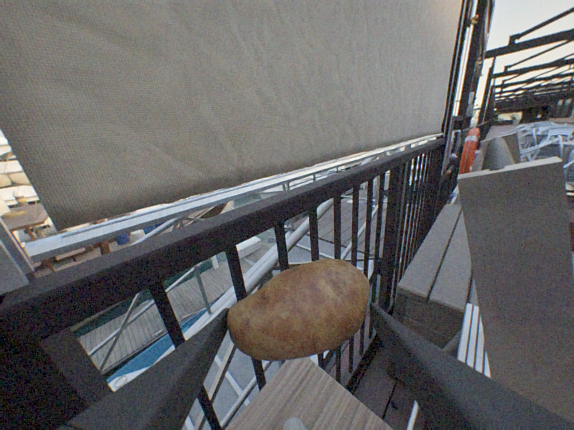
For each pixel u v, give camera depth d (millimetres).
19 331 151
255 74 272
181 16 203
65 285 168
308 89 356
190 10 208
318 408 268
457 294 703
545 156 4309
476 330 486
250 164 299
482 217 168
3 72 137
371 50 489
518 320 172
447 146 1454
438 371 78
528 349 174
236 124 265
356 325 127
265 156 316
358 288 135
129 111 187
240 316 125
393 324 112
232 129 263
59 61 153
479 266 180
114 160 188
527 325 169
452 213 1335
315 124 388
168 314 250
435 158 1370
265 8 270
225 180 278
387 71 575
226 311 141
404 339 99
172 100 209
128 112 187
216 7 225
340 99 425
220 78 239
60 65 154
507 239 161
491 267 174
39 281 177
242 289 330
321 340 117
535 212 146
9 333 149
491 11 2467
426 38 781
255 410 272
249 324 120
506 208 156
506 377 192
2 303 153
